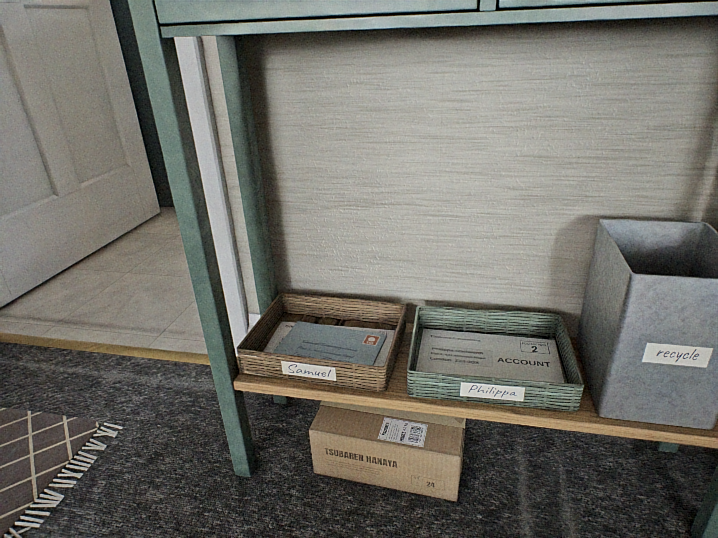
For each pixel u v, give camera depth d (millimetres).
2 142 1445
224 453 946
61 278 1648
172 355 1231
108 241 1885
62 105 1644
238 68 752
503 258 865
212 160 876
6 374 1193
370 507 829
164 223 2075
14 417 1052
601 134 740
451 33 721
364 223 891
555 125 748
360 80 779
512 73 728
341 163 848
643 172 752
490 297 905
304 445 956
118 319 1400
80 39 1694
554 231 823
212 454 945
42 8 1551
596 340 723
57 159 1632
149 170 2089
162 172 2186
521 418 707
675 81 689
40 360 1239
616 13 463
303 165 865
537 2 469
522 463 897
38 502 864
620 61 692
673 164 738
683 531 769
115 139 1890
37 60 1534
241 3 526
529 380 698
